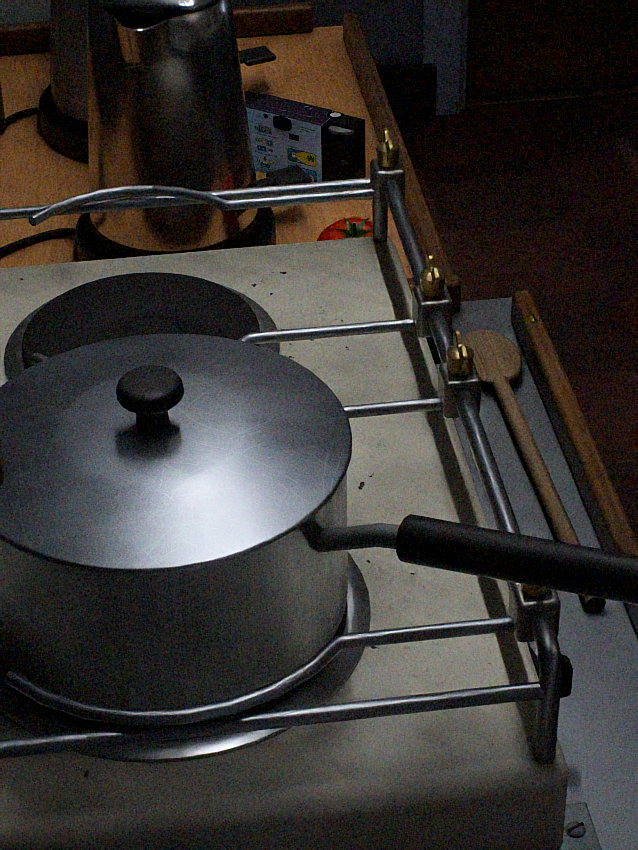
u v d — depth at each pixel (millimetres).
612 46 3541
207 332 1129
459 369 976
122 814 836
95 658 840
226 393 890
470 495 1016
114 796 843
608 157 3378
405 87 3461
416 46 3443
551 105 3551
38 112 1653
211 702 857
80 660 844
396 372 1111
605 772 956
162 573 804
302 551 841
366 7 3384
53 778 853
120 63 1320
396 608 941
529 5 3470
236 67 1360
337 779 849
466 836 866
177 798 841
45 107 1629
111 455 851
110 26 1310
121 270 1213
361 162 1531
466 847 871
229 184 1386
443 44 3439
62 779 852
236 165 1386
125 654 835
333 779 849
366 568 967
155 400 845
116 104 1340
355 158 1519
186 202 1199
